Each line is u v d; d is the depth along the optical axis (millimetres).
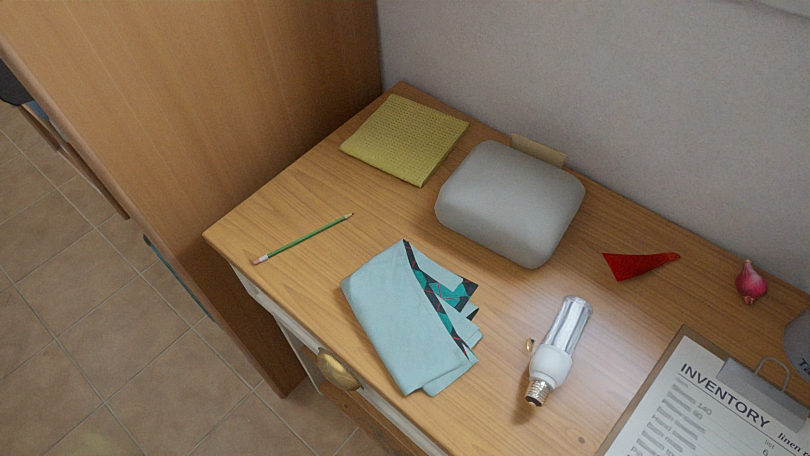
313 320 698
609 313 687
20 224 1973
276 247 773
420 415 617
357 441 1448
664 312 685
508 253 718
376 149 875
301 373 1526
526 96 826
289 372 1456
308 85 889
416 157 861
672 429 591
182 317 1707
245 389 1550
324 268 747
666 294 701
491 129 909
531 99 823
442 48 884
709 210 731
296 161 880
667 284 710
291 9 771
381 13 932
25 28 516
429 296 695
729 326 669
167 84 676
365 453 1428
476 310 695
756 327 667
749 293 673
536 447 590
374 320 672
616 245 752
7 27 504
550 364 600
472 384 637
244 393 1543
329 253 763
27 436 1488
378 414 1123
